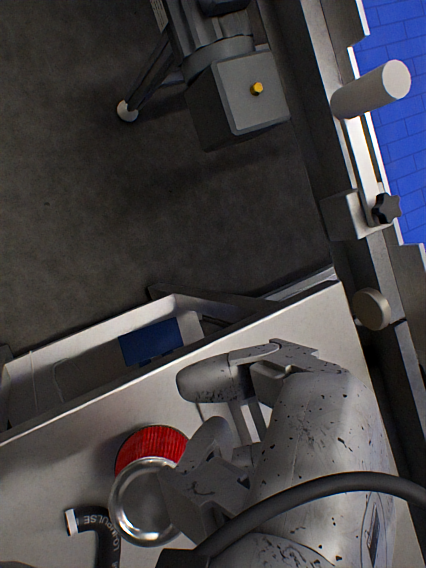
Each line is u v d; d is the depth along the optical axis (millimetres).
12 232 1257
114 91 1348
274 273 1588
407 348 673
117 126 1356
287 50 667
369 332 754
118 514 383
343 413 164
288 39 657
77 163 1316
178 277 1451
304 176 1619
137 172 1385
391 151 635
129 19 1357
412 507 810
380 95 485
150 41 1384
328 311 611
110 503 383
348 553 135
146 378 516
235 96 618
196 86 664
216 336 563
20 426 488
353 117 545
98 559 489
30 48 1255
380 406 771
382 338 730
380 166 593
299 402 176
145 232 1403
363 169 565
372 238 633
